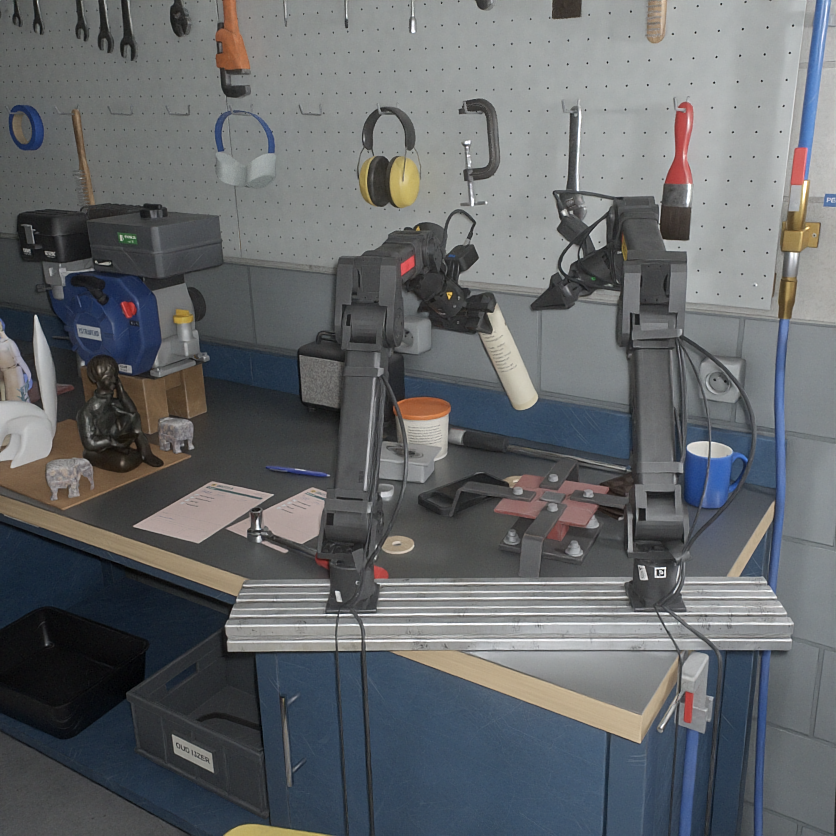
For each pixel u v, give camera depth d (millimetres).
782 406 1576
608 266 1508
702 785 1754
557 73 1657
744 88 1496
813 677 1752
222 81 2036
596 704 1114
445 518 1581
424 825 1414
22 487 1746
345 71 1900
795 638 1748
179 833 2142
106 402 1788
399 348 1996
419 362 2042
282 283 2197
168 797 1967
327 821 1545
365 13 1835
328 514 1221
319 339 2081
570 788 1231
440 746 1345
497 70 1718
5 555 2557
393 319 1220
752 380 1648
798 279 1556
